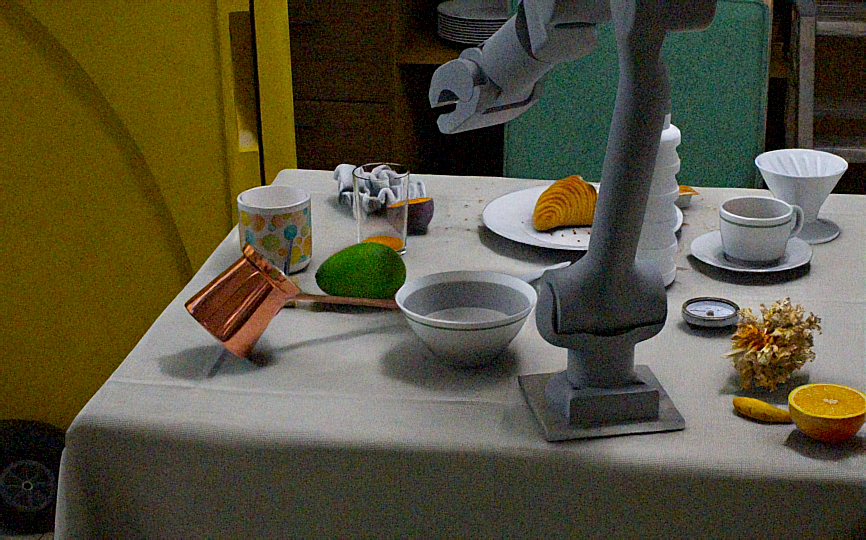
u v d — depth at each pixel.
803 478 1.578
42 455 2.930
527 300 1.818
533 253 2.113
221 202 2.829
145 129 2.770
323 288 1.947
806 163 2.190
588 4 1.609
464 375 1.783
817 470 1.578
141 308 2.897
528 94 1.835
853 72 3.783
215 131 2.785
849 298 1.963
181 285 2.891
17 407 2.935
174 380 1.780
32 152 2.780
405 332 1.890
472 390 1.749
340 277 1.934
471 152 4.653
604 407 1.648
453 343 1.761
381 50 3.960
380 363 1.814
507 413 1.699
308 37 3.980
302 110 4.046
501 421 1.682
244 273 1.786
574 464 1.614
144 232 2.851
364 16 3.939
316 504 1.671
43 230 2.829
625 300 1.634
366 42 3.960
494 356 1.796
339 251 1.955
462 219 2.232
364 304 1.871
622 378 1.669
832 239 2.144
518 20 1.731
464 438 1.647
